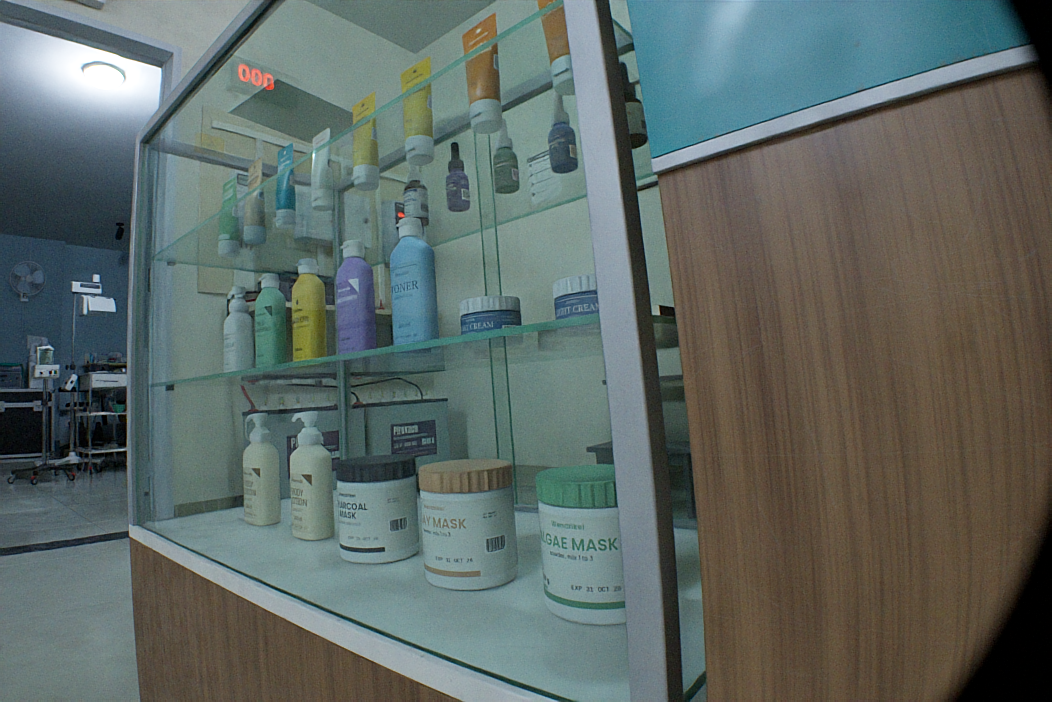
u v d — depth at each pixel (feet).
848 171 0.733
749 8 0.824
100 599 4.372
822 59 0.748
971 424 0.611
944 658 0.591
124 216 20.432
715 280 0.860
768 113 0.802
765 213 0.812
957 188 0.636
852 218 0.727
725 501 0.824
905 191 0.681
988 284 0.608
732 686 0.785
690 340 0.882
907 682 0.619
